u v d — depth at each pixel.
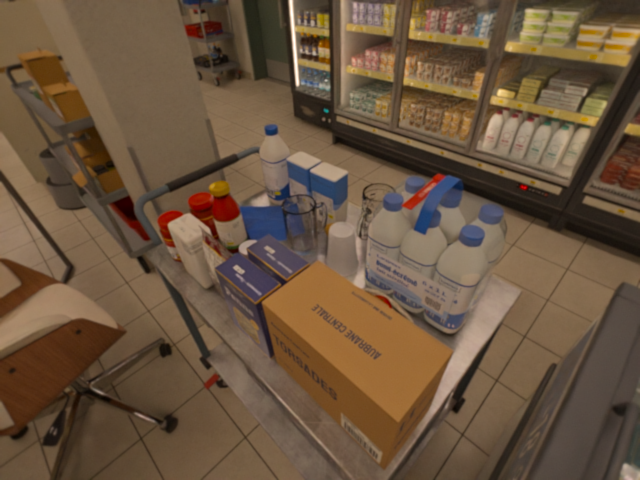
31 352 0.879
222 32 4.674
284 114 3.852
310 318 0.542
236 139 3.420
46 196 2.790
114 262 2.146
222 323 0.787
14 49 2.329
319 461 1.074
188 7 4.230
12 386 0.867
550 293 1.786
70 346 0.964
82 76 1.022
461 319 0.698
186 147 1.205
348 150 3.114
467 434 1.307
